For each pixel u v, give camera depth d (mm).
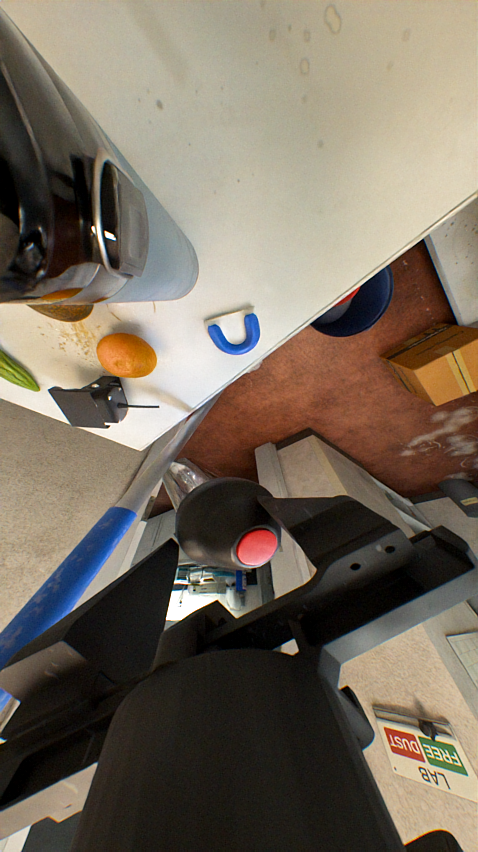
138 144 173
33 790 53
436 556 63
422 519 2340
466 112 161
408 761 523
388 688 613
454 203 197
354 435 1677
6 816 52
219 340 275
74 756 59
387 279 714
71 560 145
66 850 1214
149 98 158
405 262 849
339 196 194
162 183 189
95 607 83
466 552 55
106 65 148
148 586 107
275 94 156
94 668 71
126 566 583
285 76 151
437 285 908
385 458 1923
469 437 1687
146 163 181
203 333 291
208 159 179
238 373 341
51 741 61
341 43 142
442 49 143
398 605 56
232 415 1516
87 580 141
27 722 63
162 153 177
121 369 254
